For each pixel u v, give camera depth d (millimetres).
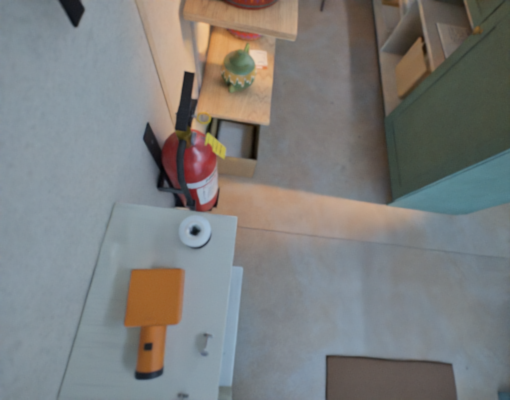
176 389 312
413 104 1447
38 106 214
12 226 203
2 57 177
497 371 1364
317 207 1532
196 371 321
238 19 589
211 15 581
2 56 177
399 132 1541
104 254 350
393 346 1332
